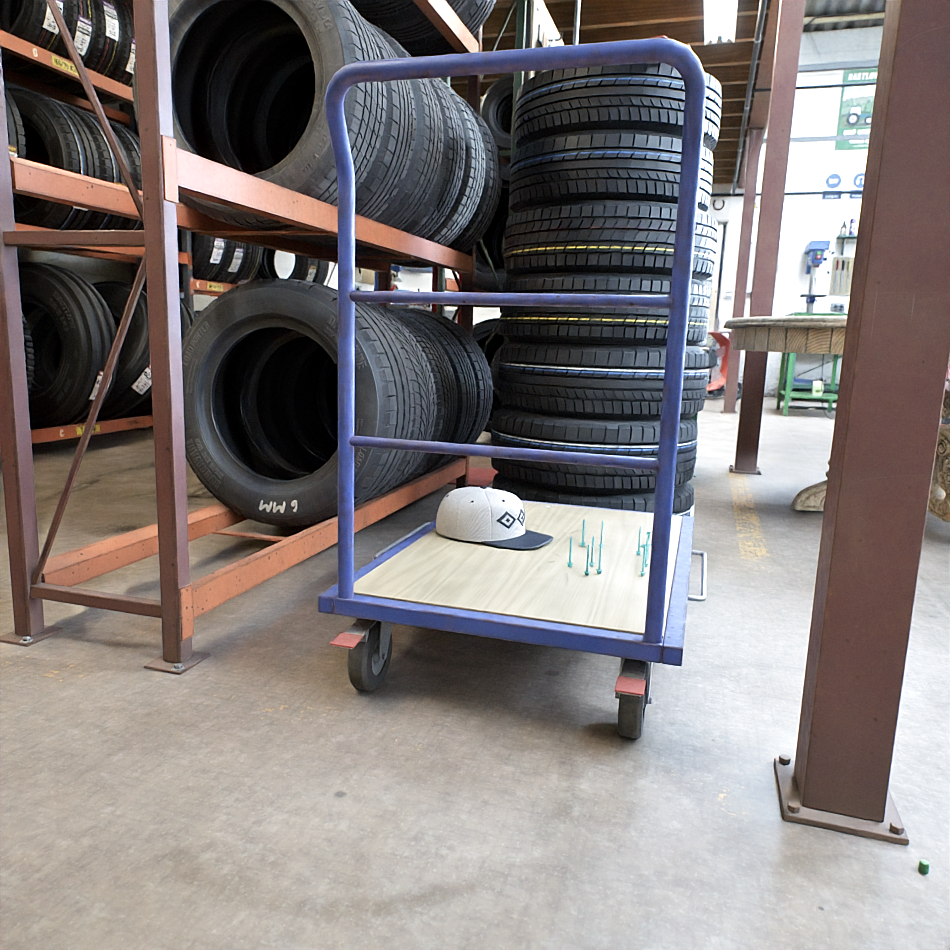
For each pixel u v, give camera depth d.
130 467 3.362
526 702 1.321
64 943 0.782
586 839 0.966
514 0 3.330
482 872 0.901
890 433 0.927
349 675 1.298
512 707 1.302
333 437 2.651
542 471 2.122
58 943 0.781
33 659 1.429
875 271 0.904
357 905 0.843
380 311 2.221
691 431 2.183
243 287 1.980
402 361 2.027
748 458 3.728
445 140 2.235
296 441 2.442
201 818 0.983
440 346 2.473
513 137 3.411
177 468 1.356
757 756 1.175
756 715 1.304
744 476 3.650
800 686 1.421
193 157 1.330
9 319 1.406
